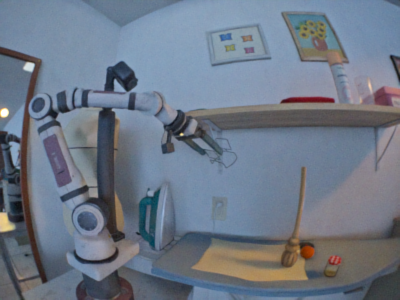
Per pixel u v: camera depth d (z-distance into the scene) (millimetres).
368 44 294
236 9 671
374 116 257
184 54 833
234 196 703
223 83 733
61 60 728
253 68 659
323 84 493
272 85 620
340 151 466
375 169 355
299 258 384
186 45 827
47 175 705
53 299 303
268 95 632
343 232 424
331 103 309
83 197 347
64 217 642
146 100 380
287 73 580
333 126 479
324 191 500
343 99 319
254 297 598
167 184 628
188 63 821
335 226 452
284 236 576
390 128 294
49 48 646
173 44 868
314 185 527
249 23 646
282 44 575
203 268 444
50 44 645
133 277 498
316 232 500
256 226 645
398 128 258
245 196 679
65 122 798
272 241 553
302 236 532
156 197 634
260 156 653
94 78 951
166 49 891
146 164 933
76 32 773
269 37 603
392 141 289
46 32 602
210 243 619
